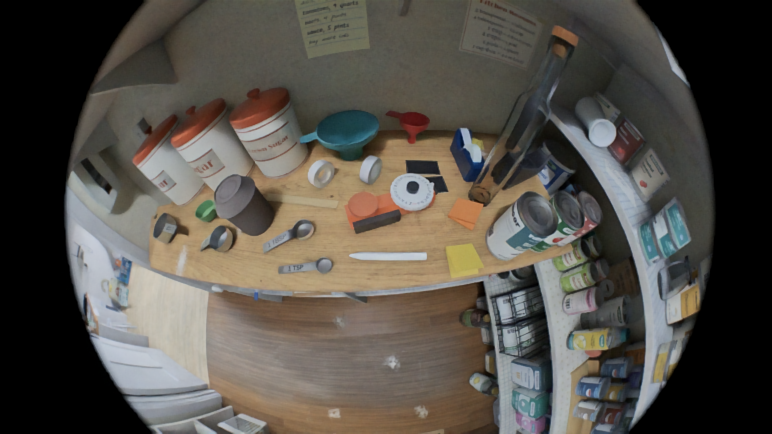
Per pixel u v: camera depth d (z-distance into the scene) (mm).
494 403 656
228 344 793
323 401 698
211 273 258
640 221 156
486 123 465
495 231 282
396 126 469
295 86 332
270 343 860
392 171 394
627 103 196
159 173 224
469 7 198
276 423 539
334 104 392
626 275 239
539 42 229
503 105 407
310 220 328
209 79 237
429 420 645
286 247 299
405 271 286
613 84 220
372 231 321
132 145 222
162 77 133
